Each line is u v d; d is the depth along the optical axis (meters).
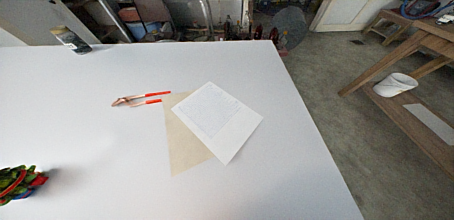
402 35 2.200
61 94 0.471
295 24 1.705
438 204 0.864
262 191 0.274
